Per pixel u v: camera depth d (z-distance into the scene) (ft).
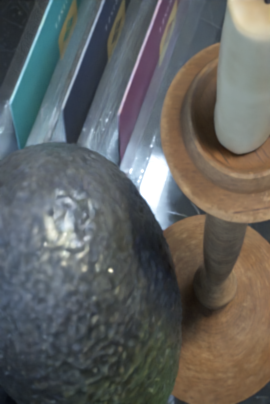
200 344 1.262
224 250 1.080
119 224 1.043
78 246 1.015
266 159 0.877
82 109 1.218
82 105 1.212
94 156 1.081
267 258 1.314
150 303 1.072
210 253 1.105
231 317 1.263
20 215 1.019
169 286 1.111
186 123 0.879
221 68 0.793
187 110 0.880
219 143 0.881
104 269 1.025
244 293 1.274
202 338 1.262
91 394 1.076
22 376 1.065
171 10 1.201
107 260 1.028
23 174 1.040
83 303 1.022
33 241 1.013
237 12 0.732
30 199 1.022
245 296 1.274
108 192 1.050
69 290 1.016
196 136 0.872
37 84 1.253
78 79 1.154
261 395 1.284
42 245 1.011
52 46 1.267
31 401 1.092
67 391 1.067
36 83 1.247
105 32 1.214
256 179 0.864
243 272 1.285
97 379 1.062
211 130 0.885
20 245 1.015
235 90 0.795
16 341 1.038
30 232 1.014
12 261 1.018
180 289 1.276
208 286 1.210
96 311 1.028
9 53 1.411
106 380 1.071
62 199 1.023
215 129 0.879
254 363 1.274
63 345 1.034
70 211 1.020
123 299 1.041
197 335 1.263
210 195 0.878
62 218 1.016
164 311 1.096
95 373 1.060
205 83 0.889
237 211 0.876
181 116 0.892
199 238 1.309
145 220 1.078
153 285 1.072
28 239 1.014
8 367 1.067
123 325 1.047
